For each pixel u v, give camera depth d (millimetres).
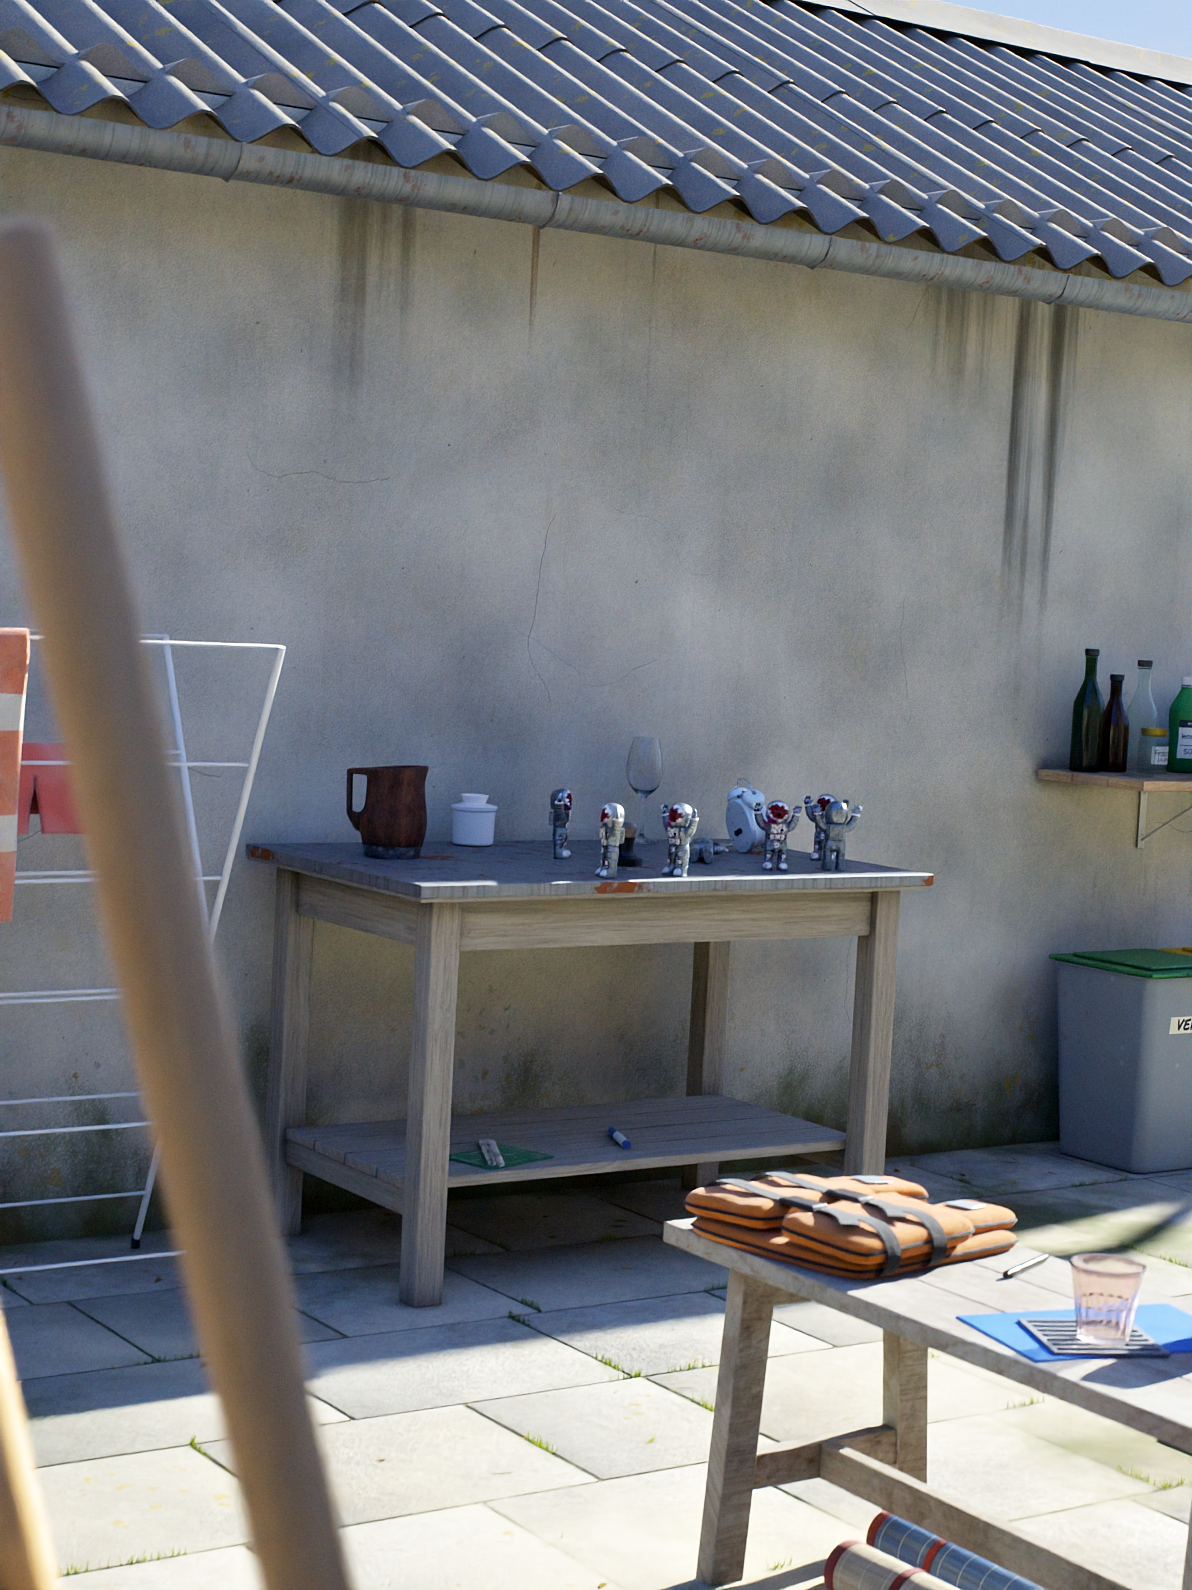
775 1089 6071
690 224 5423
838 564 6038
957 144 6818
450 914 4717
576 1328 4674
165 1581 3399
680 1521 3719
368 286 5297
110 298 4992
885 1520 3560
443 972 4719
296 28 5692
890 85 7288
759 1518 3748
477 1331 4623
